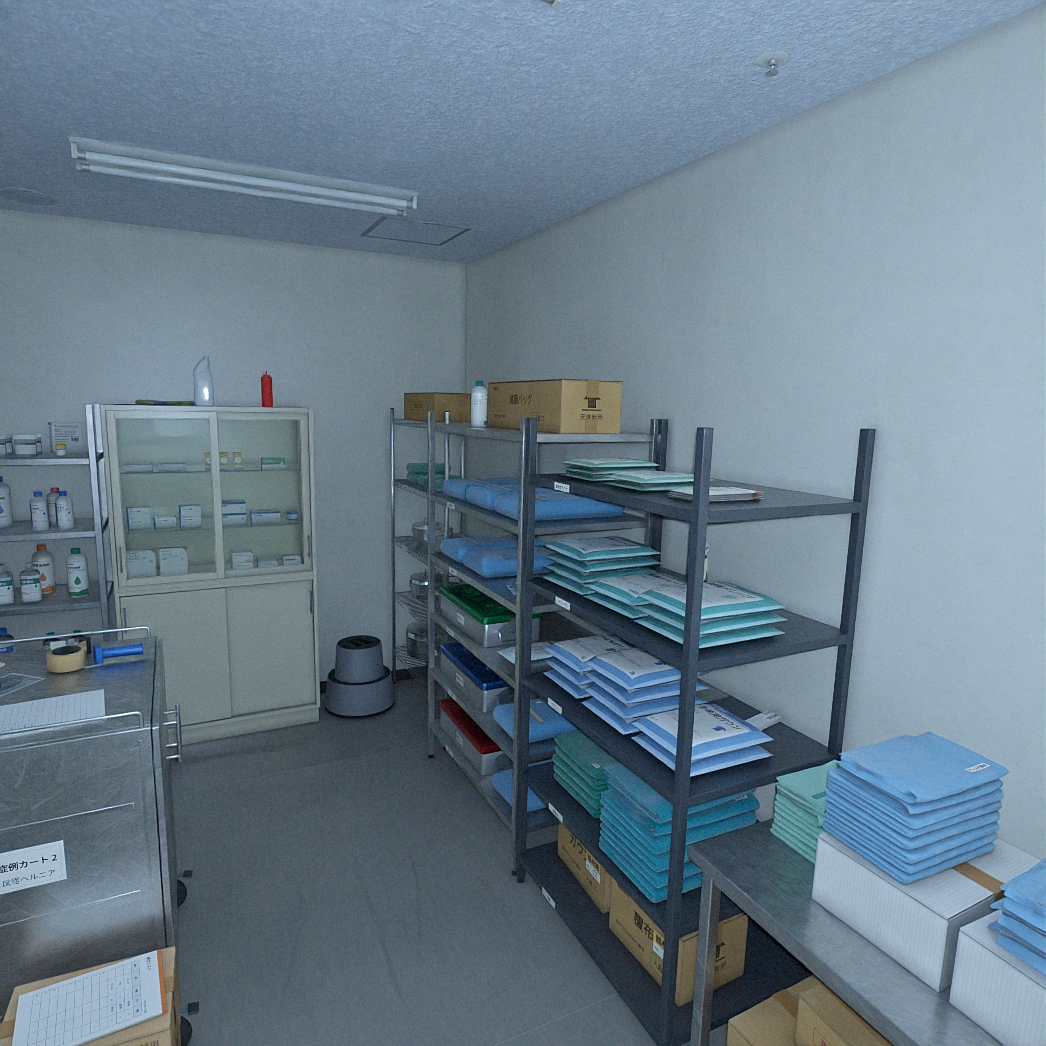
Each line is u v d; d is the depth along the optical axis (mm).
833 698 2029
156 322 3714
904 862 1393
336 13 1595
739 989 2095
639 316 2827
